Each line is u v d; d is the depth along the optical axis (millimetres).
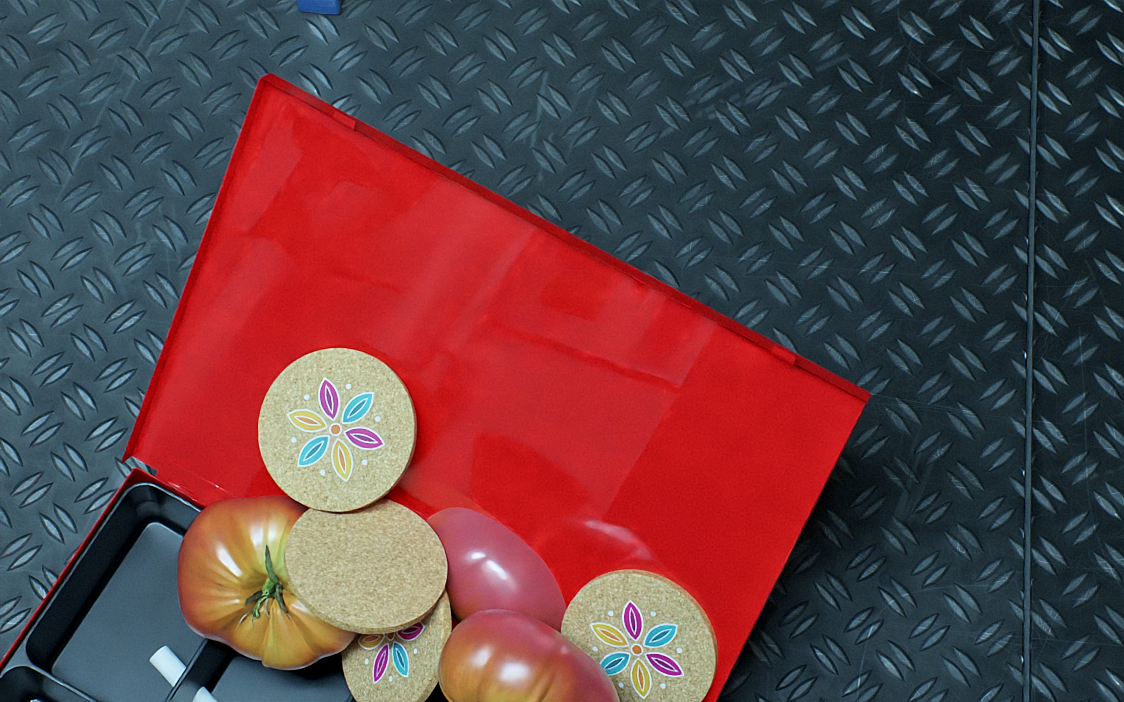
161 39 1756
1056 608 1623
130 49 1752
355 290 1482
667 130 1742
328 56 1755
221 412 1539
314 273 1487
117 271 1690
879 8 1782
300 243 1484
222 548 1480
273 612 1492
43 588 1607
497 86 1750
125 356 1667
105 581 1607
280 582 1496
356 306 1485
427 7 1772
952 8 1784
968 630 1615
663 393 1436
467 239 1447
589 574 1488
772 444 1423
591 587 1483
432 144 1732
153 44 1754
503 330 1457
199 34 1758
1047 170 1739
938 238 1717
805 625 1613
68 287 1684
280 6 1768
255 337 1514
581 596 1487
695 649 1473
